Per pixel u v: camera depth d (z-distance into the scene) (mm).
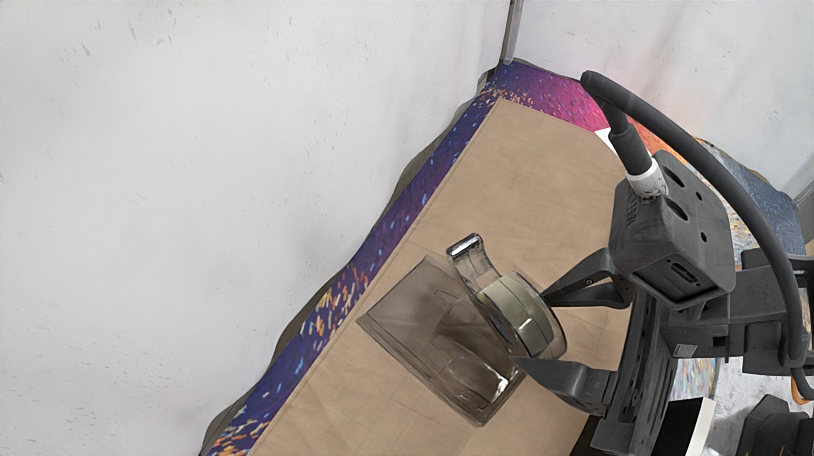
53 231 111
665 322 109
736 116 515
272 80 217
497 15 644
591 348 383
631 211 88
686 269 73
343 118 322
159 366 212
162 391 228
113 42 109
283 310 402
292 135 265
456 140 626
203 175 211
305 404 364
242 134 223
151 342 196
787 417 178
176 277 219
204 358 264
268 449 325
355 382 381
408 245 496
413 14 363
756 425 226
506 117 664
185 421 288
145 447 217
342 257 461
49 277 109
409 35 385
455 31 456
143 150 158
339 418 353
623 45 602
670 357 121
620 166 574
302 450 327
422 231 509
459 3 418
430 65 464
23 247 92
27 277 95
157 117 157
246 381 354
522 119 659
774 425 191
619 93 61
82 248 132
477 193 547
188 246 223
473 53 598
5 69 60
